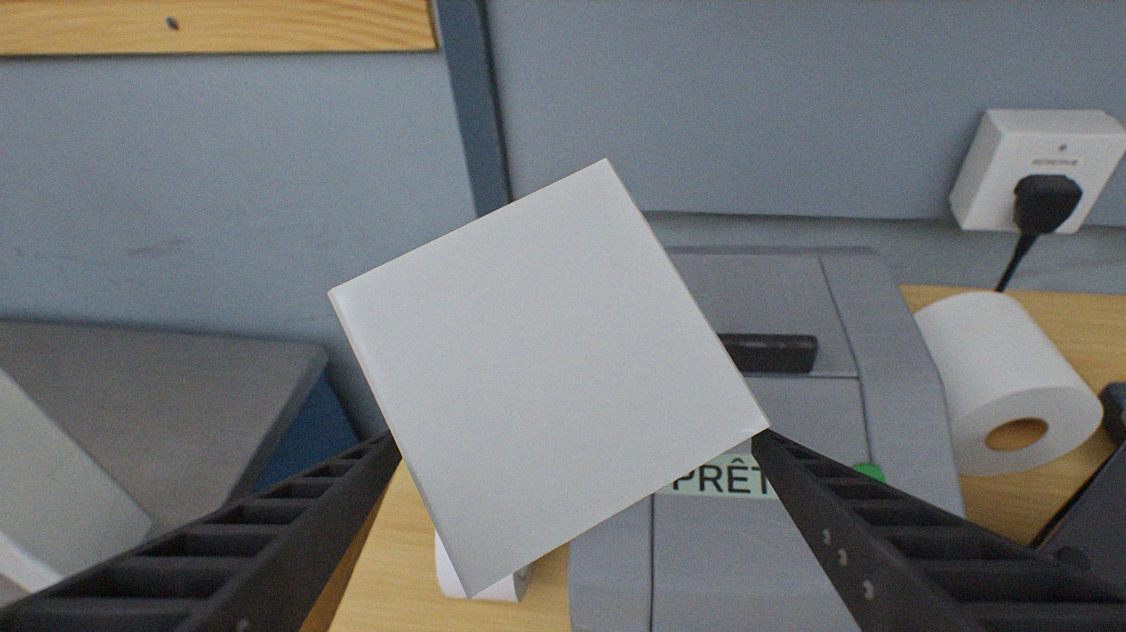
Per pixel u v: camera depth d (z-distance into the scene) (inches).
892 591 3.93
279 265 31.26
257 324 34.80
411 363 6.47
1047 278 24.61
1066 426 17.29
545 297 6.69
